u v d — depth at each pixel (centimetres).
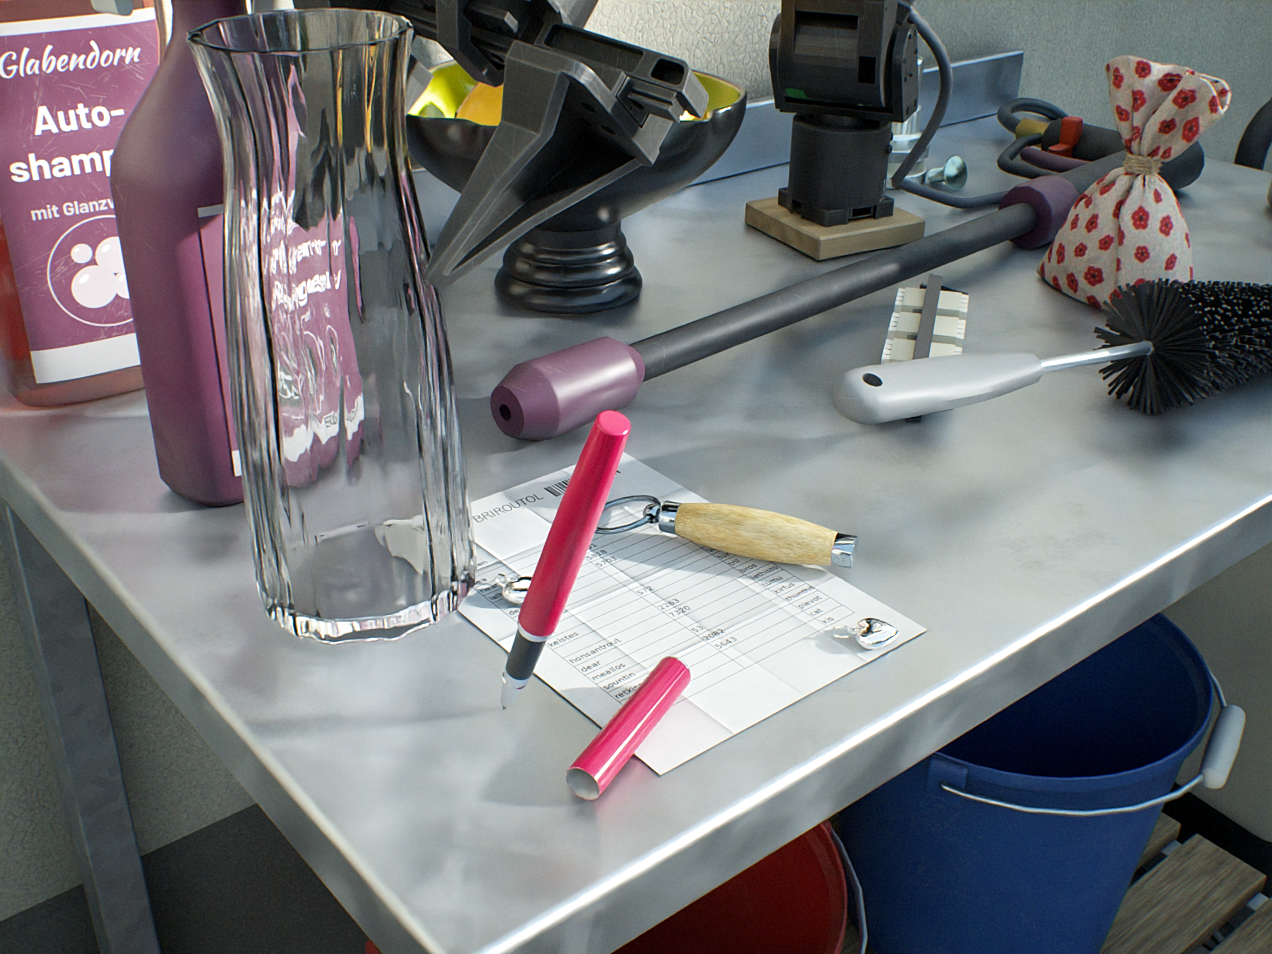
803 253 85.2
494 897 38.4
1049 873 98.2
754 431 63.9
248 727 44.8
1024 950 103.2
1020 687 50.7
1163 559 54.7
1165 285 64.6
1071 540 55.7
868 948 112.6
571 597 51.4
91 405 65.4
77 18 58.1
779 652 48.6
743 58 99.2
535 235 75.2
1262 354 66.1
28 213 60.2
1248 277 82.7
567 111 45.4
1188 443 63.4
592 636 49.3
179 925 96.4
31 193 59.9
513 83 43.0
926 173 101.0
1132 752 112.1
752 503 58.0
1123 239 74.4
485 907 38.1
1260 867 134.6
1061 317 76.7
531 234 75.3
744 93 72.9
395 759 43.4
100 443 62.0
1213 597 130.6
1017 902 100.0
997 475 60.4
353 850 40.0
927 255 78.1
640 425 64.3
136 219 51.3
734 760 43.6
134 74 60.6
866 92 79.7
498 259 83.8
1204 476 60.6
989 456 62.0
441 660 48.0
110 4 47.8
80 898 90.1
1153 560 54.5
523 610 41.7
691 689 46.6
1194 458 62.1
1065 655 52.1
